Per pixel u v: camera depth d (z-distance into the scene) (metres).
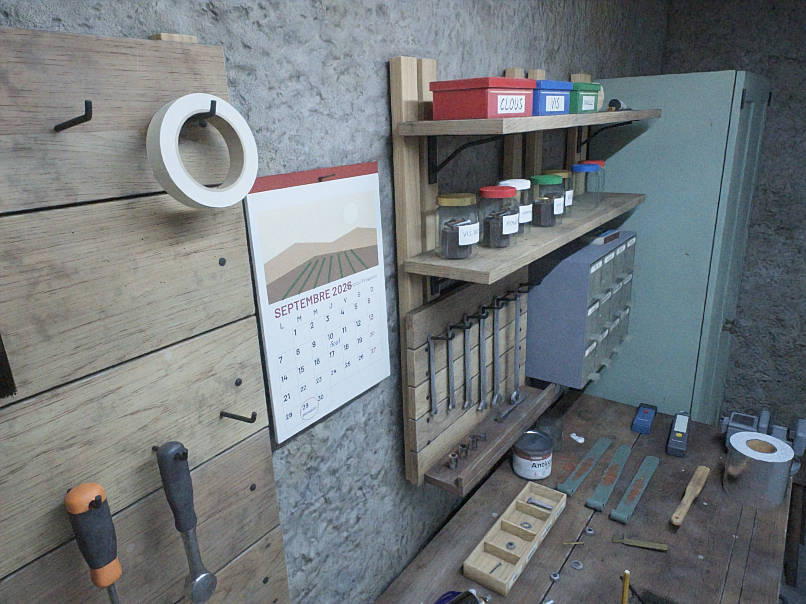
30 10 0.511
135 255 0.570
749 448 1.342
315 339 0.852
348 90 0.863
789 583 2.187
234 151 0.603
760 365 2.387
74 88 0.501
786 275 2.250
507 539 1.260
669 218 1.645
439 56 1.041
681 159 1.585
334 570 1.017
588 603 1.096
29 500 0.523
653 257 1.700
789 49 2.055
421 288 1.046
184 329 0.629
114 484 0.590
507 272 0.938
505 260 0.949
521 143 1.294
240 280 0.682
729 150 1.514
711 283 1.627
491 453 1.150
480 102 0.842
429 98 0.975
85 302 0.537
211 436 0.682
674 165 1.600
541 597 1.114
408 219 0.979
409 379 1.047
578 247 1.487
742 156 1.738
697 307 1.664
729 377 2.477
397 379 1.092
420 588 1.146
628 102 1.627
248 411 0.724
